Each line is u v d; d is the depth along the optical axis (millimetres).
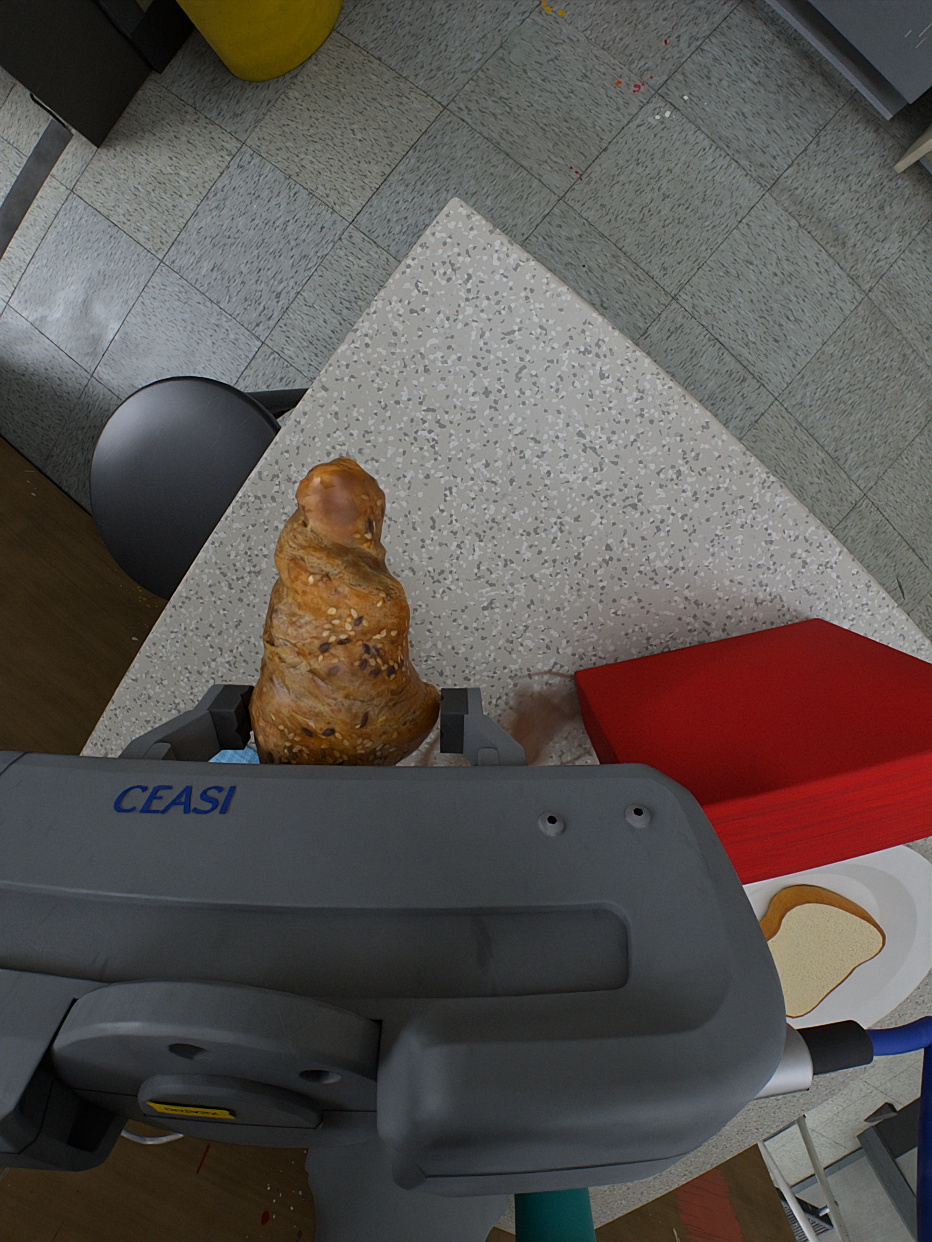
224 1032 54
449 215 213
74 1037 55
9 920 75
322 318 902
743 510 238
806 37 734
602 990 73
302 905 83
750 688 196
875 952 281
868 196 800
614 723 197
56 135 817
